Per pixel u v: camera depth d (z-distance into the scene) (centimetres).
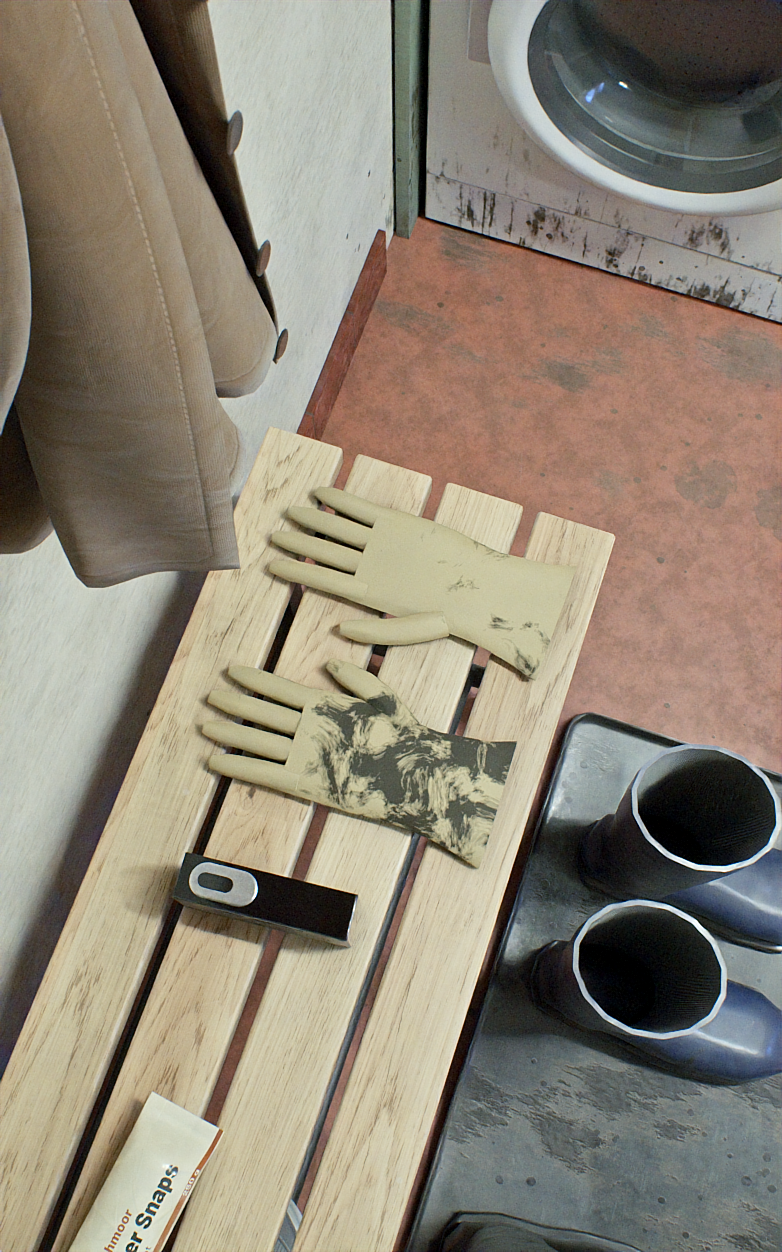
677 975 133.0
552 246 181.9
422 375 179.7
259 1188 107.5
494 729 119.0
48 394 58.5
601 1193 148.1
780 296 175.2
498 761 116.3
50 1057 110.5
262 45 110.2
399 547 121.4
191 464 64.0
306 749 115.8
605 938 140.2
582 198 170.0
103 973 112.6
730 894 148.6
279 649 152.9
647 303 183.0
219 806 147.4
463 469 175.5
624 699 166.0
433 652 121.2
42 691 107.7
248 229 64.3
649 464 175.7
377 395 178.7
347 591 120.6
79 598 109.3
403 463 175.7
